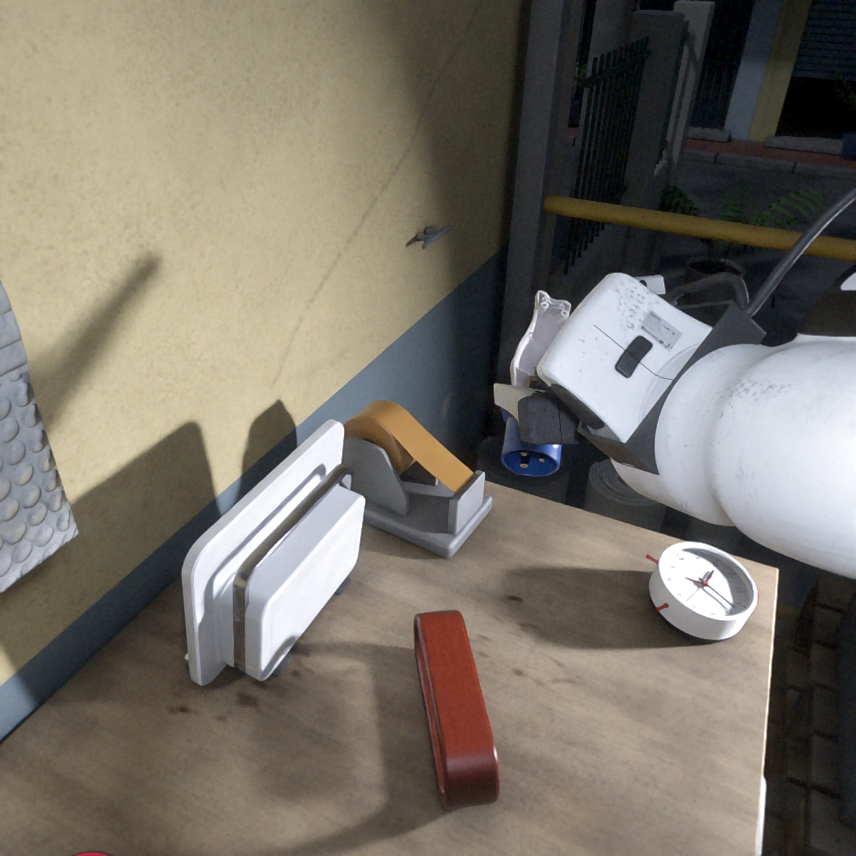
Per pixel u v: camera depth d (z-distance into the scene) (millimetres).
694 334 342
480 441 1778
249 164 721
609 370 339
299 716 641
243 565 590
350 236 940
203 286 705
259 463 880
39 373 558
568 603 761
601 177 3488
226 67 657
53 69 504
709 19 4786
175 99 612
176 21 592
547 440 421
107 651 694
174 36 594
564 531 857
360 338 1041
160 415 696
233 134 688
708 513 324
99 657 688
